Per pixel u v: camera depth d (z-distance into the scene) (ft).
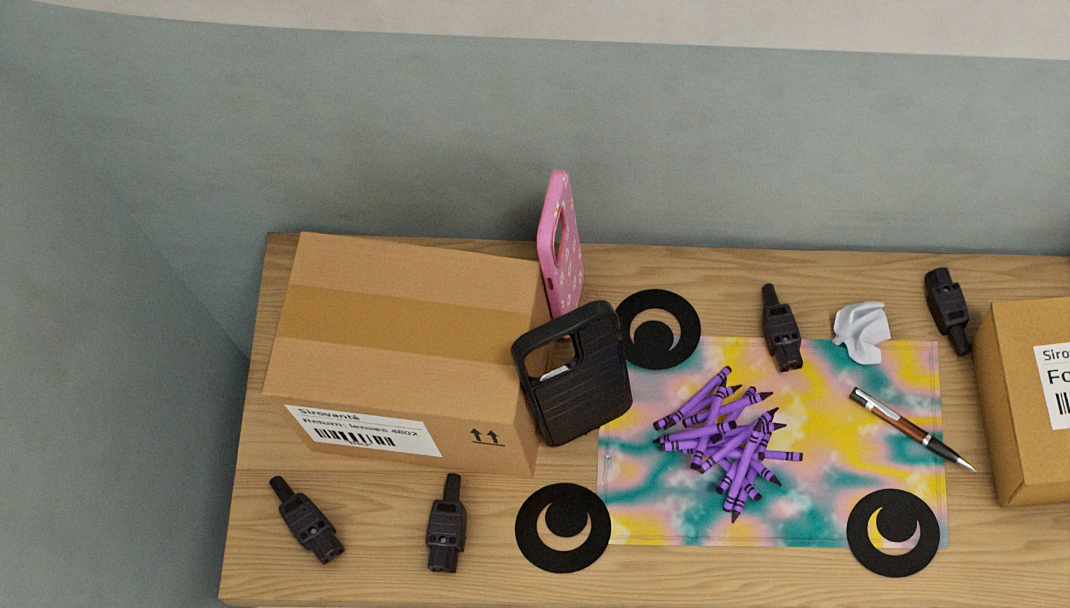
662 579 2.896
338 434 2.795
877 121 2.746
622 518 2.935
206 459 3.633
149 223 3.162
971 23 2.439
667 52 2.519
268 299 3.067
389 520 2.900
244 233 3.210
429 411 2.608
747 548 2.935
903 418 3.026
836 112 2.714
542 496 2.941
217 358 3.713
